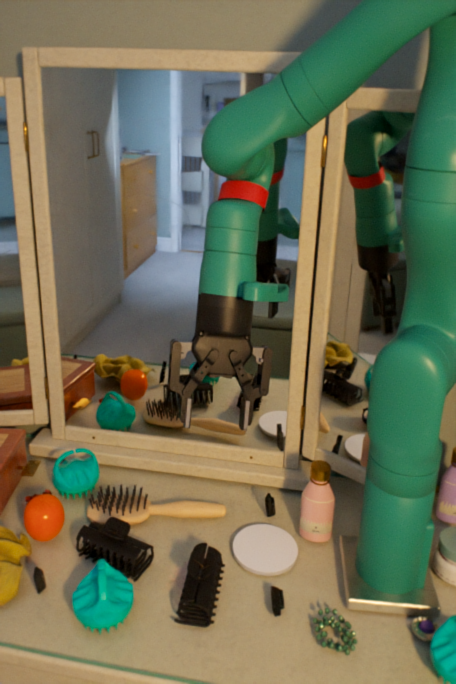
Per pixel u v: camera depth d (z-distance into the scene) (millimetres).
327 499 896
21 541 885
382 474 764
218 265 732
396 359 709
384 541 787
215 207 734
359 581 828
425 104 659
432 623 774
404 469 745
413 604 793
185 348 762
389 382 722
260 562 870
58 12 935
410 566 795
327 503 897
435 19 592
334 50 641
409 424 723
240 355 773
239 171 721
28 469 1006
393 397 724
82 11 928
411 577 804
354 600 798
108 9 921
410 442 730
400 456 742
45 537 882
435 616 793
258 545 902
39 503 887
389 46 619
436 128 639
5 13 948
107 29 931
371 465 782
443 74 650
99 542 860
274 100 681
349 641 746
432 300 735
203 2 895
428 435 719
